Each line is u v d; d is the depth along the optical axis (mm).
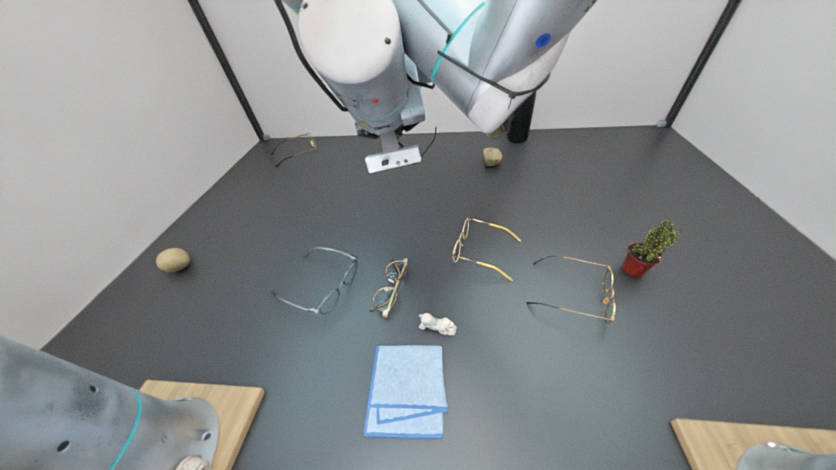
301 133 1101
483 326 497
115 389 302
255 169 955
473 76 288
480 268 588
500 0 229
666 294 515
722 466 335
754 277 527
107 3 631
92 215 606
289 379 458
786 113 622
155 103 731
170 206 770
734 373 417
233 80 962
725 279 528
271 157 1008
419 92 406
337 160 958
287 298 570
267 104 1031
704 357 436
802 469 285
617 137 928
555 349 460
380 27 262
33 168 522
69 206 570
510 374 438
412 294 555
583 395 411
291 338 508
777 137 639
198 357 496
